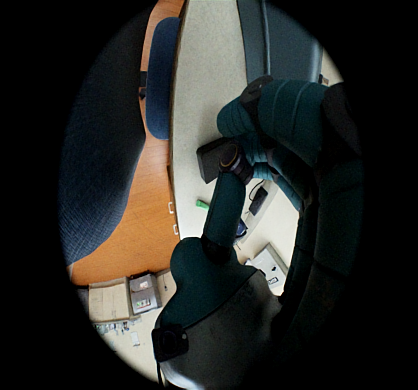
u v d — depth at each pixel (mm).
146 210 891
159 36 95
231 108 54
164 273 1969
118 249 802
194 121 121
